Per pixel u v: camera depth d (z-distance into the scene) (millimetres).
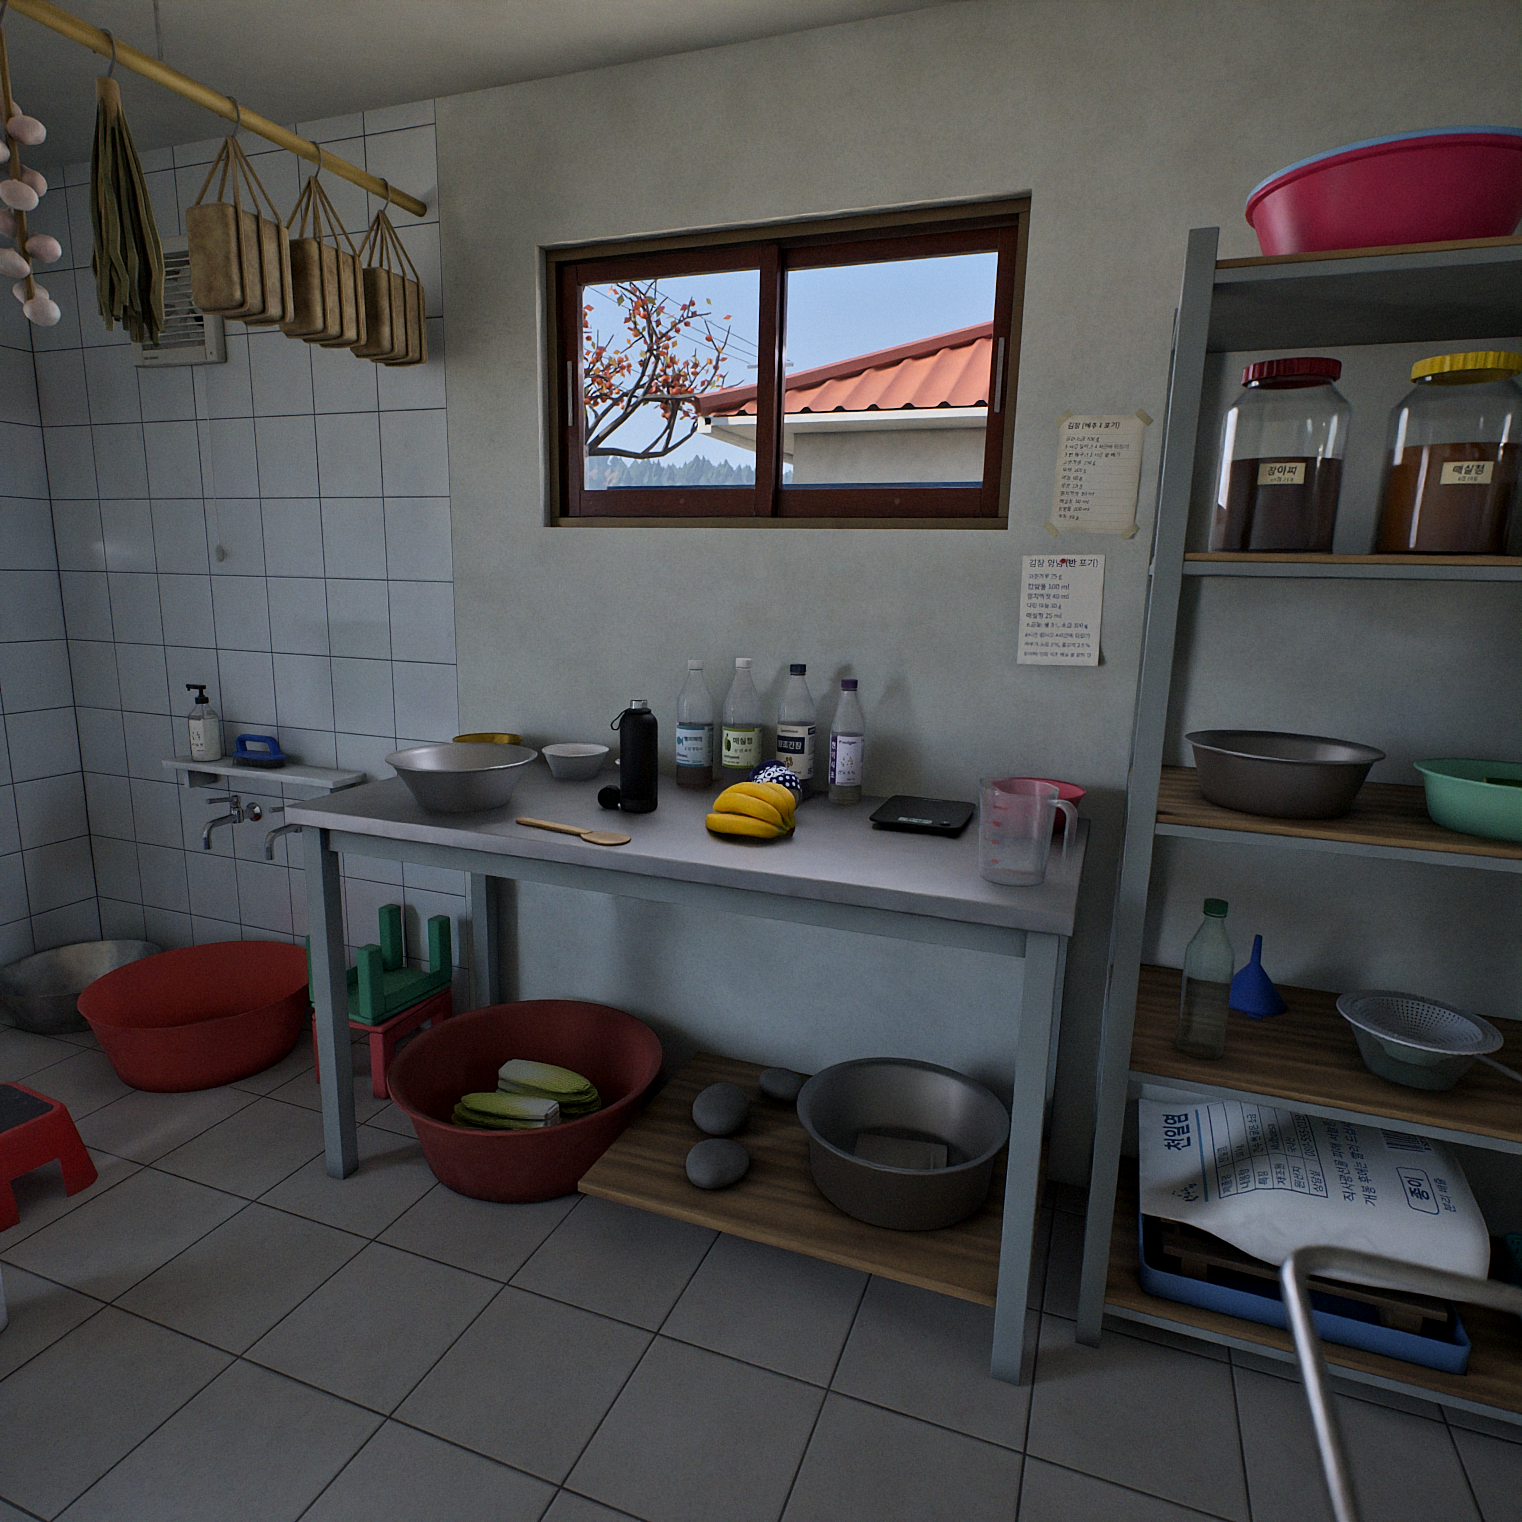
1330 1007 1721
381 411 2324
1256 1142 1633
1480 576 1237
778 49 1854
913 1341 1618
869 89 1809
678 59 1925
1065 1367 1571
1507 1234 1613
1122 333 1730
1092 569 1817
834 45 1817
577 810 1866
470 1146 1868
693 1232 1872
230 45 1929
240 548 2559
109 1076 2388
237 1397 1481
